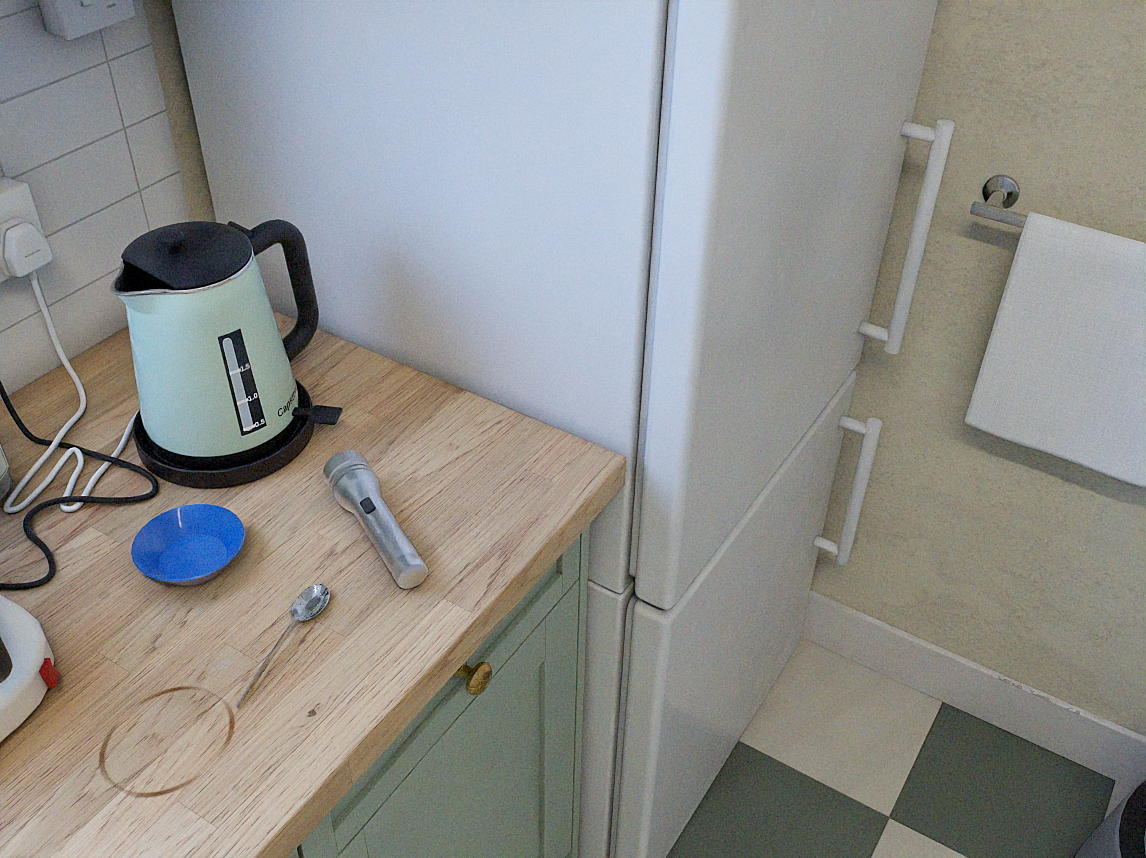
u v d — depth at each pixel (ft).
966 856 6.030
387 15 3.472
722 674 5.424
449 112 3.547
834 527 6.571
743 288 3.687
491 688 3.929
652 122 3.178
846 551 6.088
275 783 2.875
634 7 3.006
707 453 3.985
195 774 2.891
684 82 3.045
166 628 3.258
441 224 3.832
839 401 5.492
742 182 3.341
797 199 3.838
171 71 4.207
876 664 6.923
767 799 6.266
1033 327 4.947
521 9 3.200
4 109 3.669
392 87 3.619
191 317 3.402
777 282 3.975
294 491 3.714
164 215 4.386
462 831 4.243
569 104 3.285
